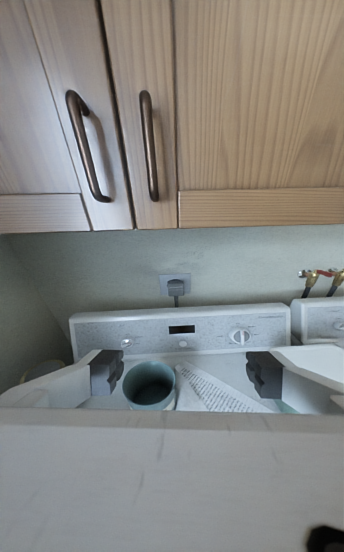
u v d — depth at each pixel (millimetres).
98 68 155
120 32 145
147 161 167
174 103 172
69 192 214
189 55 159
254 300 746
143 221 231
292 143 200
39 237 544
